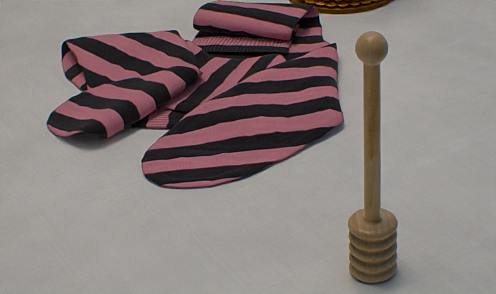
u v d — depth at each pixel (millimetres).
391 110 562
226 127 546
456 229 470
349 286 443
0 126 579
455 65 598
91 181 525
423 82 585
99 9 701
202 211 497
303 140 536
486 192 492
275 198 501
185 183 514
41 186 525
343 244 467
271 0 691
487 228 468
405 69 599
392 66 603
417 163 517
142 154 543
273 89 569
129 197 511
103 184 522
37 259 474
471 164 513
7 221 501
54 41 665
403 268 450
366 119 409
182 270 460
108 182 524
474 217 476
